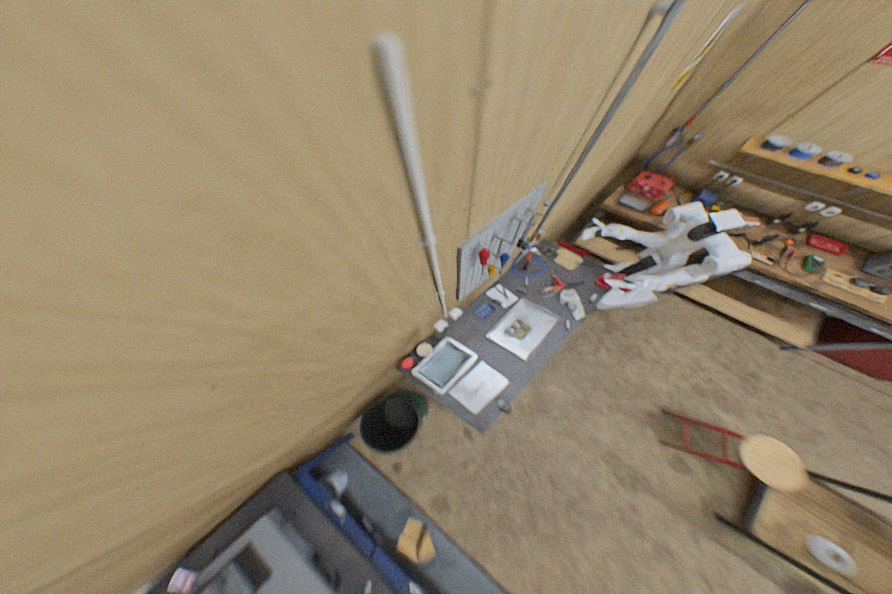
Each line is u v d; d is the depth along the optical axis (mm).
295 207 243
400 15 187
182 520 736
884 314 1561
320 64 175
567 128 589
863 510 1761
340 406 1153
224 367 347
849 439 1963
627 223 2788
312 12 153
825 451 1928
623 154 1589
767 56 1374
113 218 159
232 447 588
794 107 1465
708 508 1777
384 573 1103
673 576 1619
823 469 1875
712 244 1285
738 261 1241
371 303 539
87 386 228
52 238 147
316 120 199
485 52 265
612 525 1741
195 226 194
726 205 2024
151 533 632
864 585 1457
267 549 1056
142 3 113
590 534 1721
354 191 279
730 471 1877
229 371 362
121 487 387
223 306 269
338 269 366
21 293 154
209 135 162
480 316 1584
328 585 990
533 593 1592
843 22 1178
